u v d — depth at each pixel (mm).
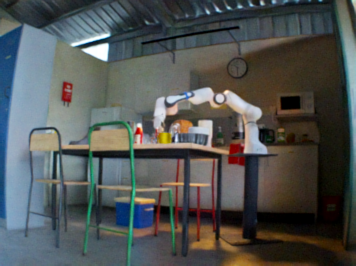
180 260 1960
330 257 1837
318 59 3934
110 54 5953
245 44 4446
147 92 4770
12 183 2465
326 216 3354
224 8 4915
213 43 4980
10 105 2469
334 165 3722
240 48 4472
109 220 3461
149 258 1983
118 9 5298
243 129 4009
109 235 2646
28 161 2638
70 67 4754
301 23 4335
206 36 5050
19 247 1897
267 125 4185
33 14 5562
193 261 1941
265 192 3551
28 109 2647
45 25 5822
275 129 4129
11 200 2441
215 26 4994
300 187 3370
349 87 2032
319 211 3748
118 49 5874
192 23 5188
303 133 3948
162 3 4915
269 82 4235
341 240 2301
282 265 1783
